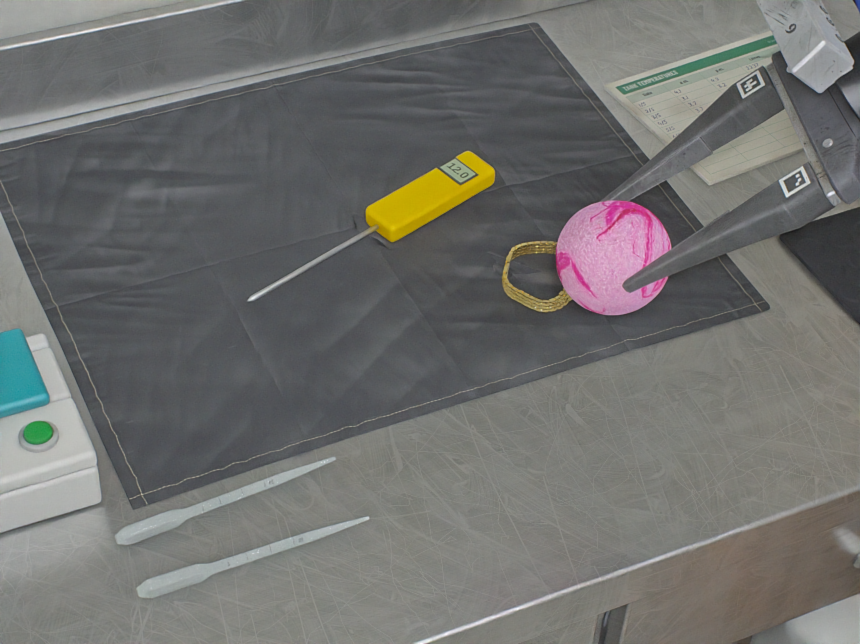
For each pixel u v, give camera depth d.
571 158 1.380
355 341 1.212
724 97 1.013
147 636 1.021
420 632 1.034
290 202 1.321
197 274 1.255
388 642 1.028
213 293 1.241
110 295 1.234
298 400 1.168
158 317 1.220
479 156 1.374
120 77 1.381
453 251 1.290
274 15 1.407
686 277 1.283
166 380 1.175
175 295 1.238
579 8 1.543
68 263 1.256
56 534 1.074
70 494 1.073
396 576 1.064
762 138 1.409
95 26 1.342
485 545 1.086
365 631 1.033
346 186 1.339
